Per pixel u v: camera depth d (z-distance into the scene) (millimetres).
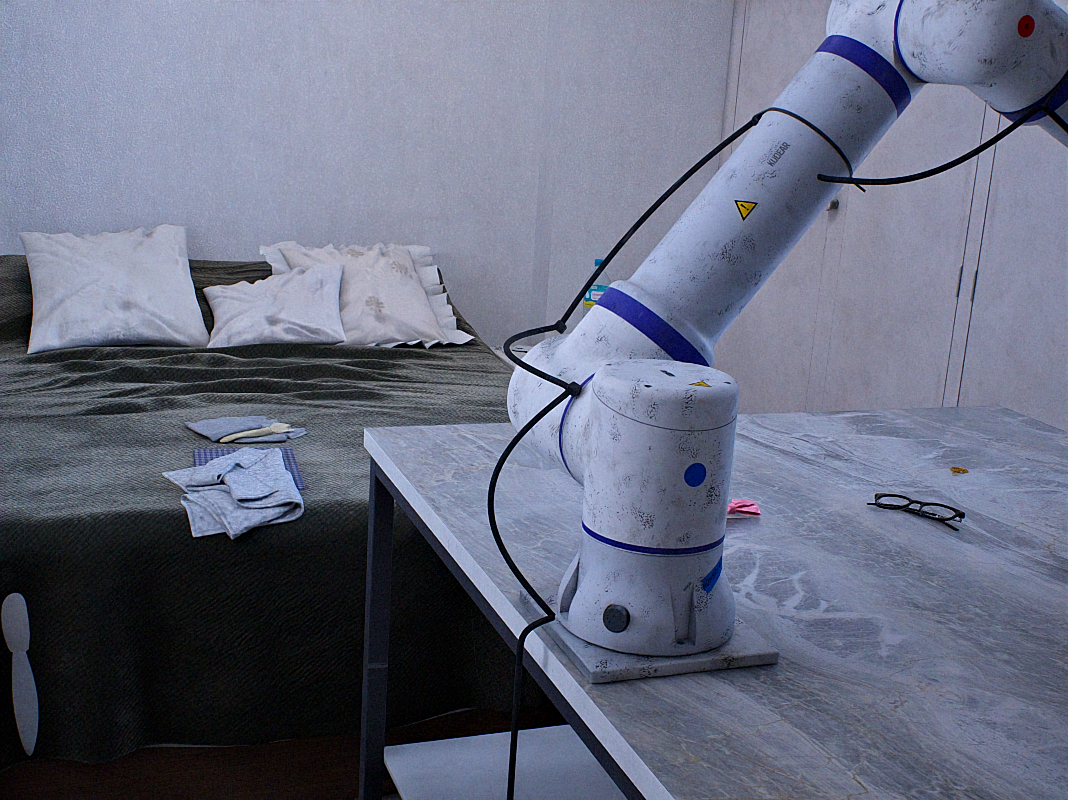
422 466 2054
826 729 1315
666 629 1408
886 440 2376
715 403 1381
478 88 4320
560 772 2347
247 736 2458
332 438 2936
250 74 4078
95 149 3989
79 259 3694
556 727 2503
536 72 4369
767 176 1571
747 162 1586
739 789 1195
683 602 1426
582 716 1366
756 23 4221
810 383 3965
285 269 3922
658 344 1543
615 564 1423
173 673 2432
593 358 1548
